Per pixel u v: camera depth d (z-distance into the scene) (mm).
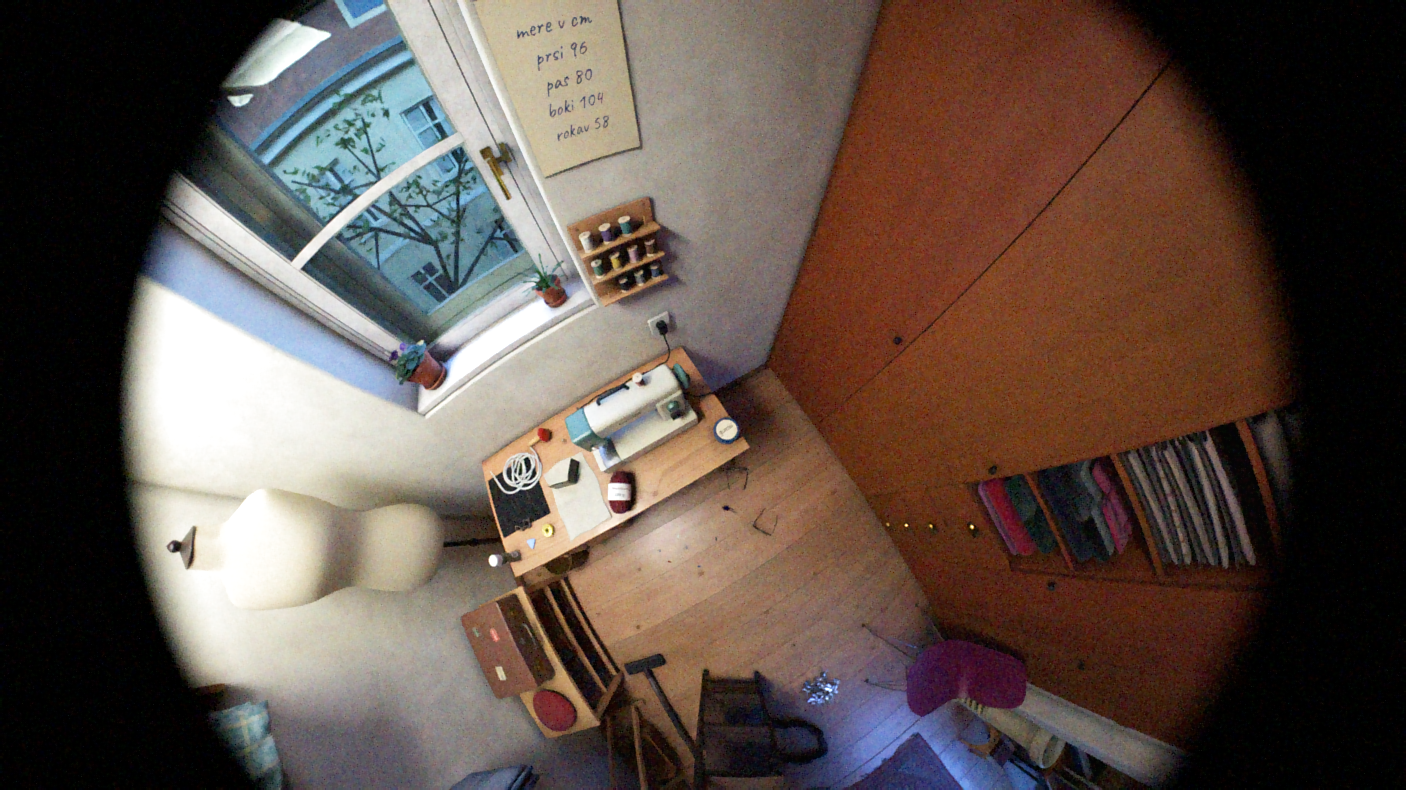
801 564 1410
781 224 752
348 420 354
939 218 437
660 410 787
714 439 943
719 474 1630
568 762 610
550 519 828
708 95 315
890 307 744
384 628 417
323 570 232
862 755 830
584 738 798
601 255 544
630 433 875
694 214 580
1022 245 300
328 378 263
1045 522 500
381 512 477
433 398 543
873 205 574
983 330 487
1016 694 429
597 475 893
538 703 690
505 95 176
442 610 700
